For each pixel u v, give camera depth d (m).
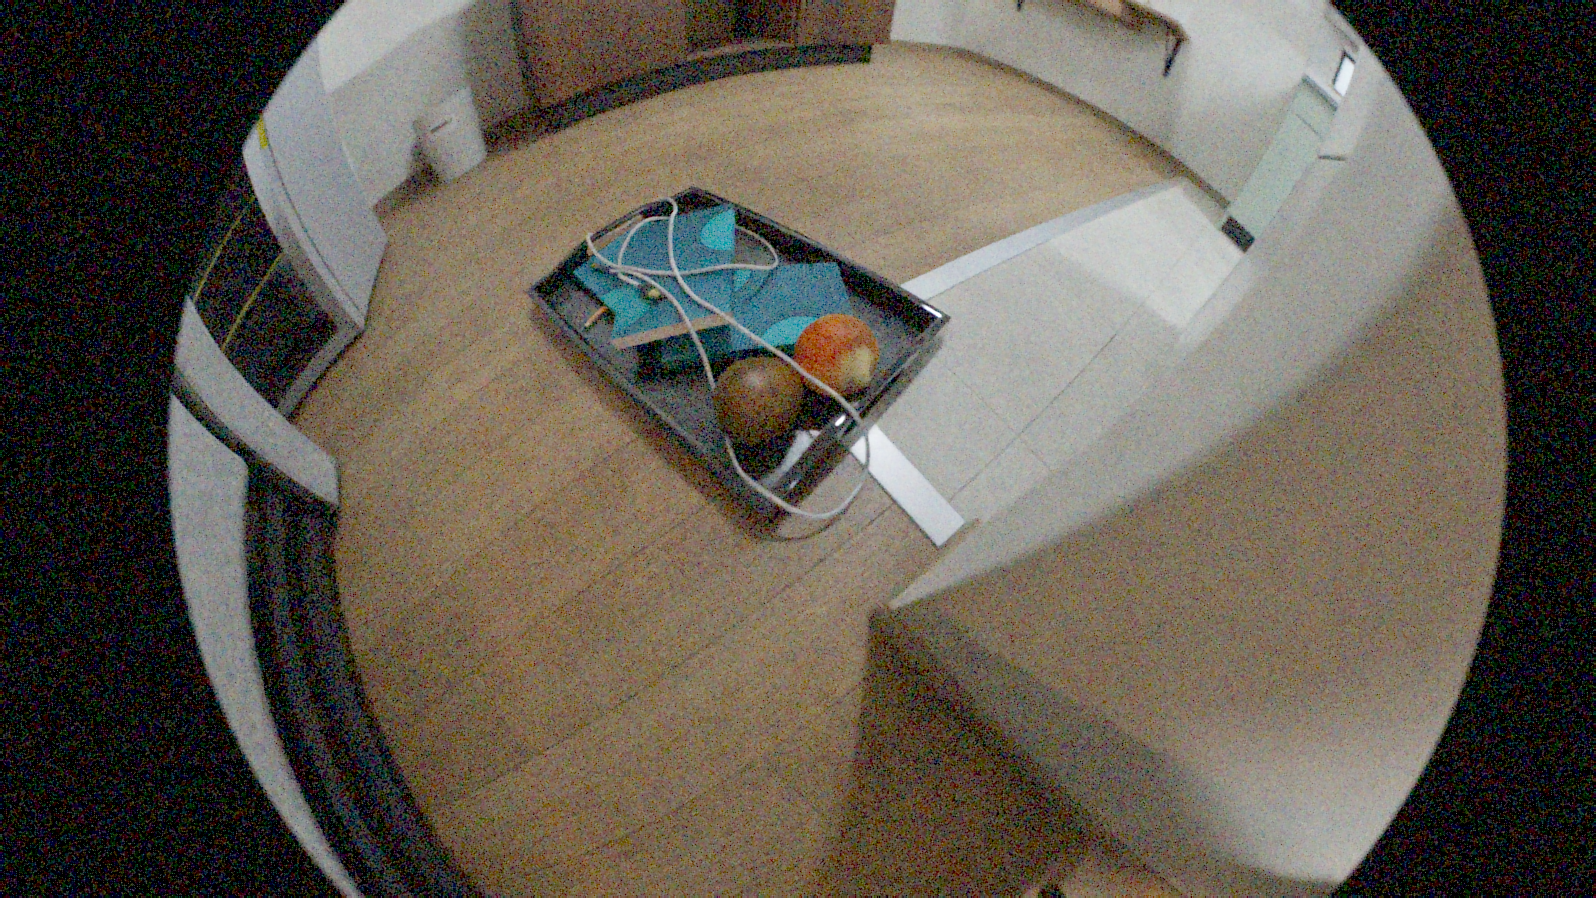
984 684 0.215
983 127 0.888
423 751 0.192
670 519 0.349
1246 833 0.055
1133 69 1.039
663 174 0.613
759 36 0.987
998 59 1.538
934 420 0.421
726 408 0.323
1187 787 0.088
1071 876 0.207
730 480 0.335
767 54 0.963
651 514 0.349
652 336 0.376
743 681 0.296
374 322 0.424
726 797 0.248
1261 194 0.702
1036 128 0.990
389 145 0.477
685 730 0.271
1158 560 0.071
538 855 0.177
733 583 0.331
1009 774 0.270
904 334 0.460
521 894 0.139
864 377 0.359
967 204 0.635
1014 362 0.470
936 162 0.710
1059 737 0.168
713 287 0.385
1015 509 0.219
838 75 1.031
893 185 0.637
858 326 0.360
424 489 0.322
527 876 0.157
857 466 0.390
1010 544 0.143
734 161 0.643
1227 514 0.052
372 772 0.113
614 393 0.400
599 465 0.364
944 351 0.464
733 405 0.321
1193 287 0.661
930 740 0.284
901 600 0.275
